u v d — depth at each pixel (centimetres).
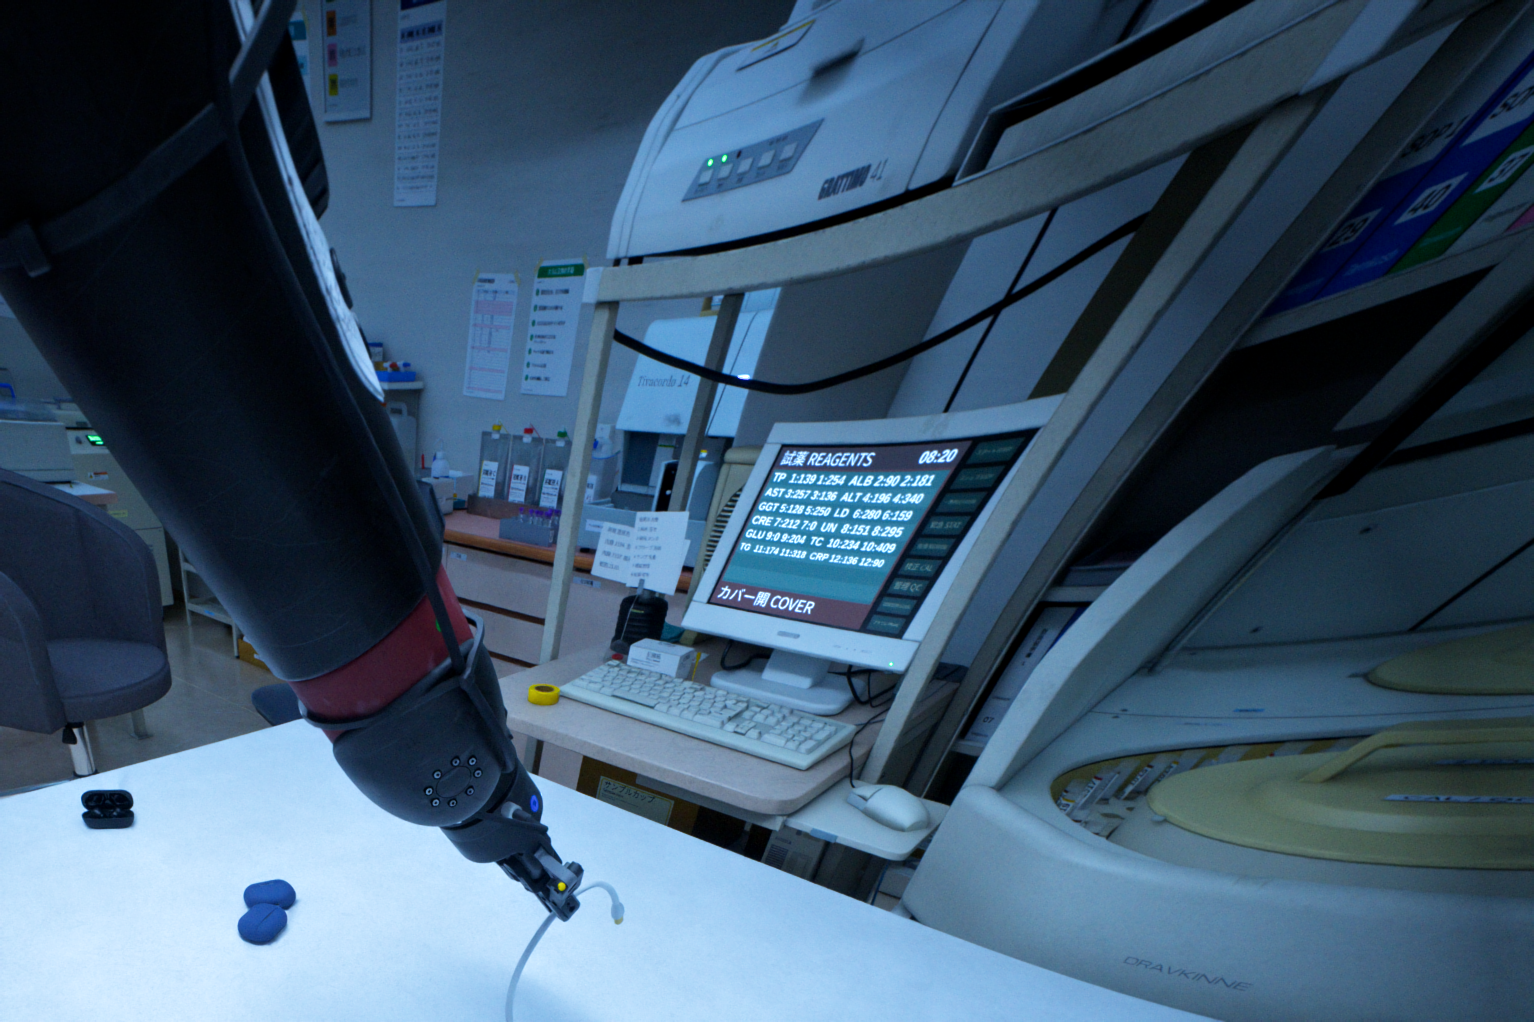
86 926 89.5
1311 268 190.7
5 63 21.4
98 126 21.8
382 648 32.5
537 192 288.6
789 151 114.1
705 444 232.8
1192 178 127.6
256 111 23.5
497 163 294.8
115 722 356.9
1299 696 118.4
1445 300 207.5
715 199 118.9
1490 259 182.8
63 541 246.7
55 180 22.2
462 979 84.3
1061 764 107.3
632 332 281.1
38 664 206.3
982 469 123.8
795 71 117.2
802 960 88.8
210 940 88.3
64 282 23.5
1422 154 186.0
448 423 338.4
